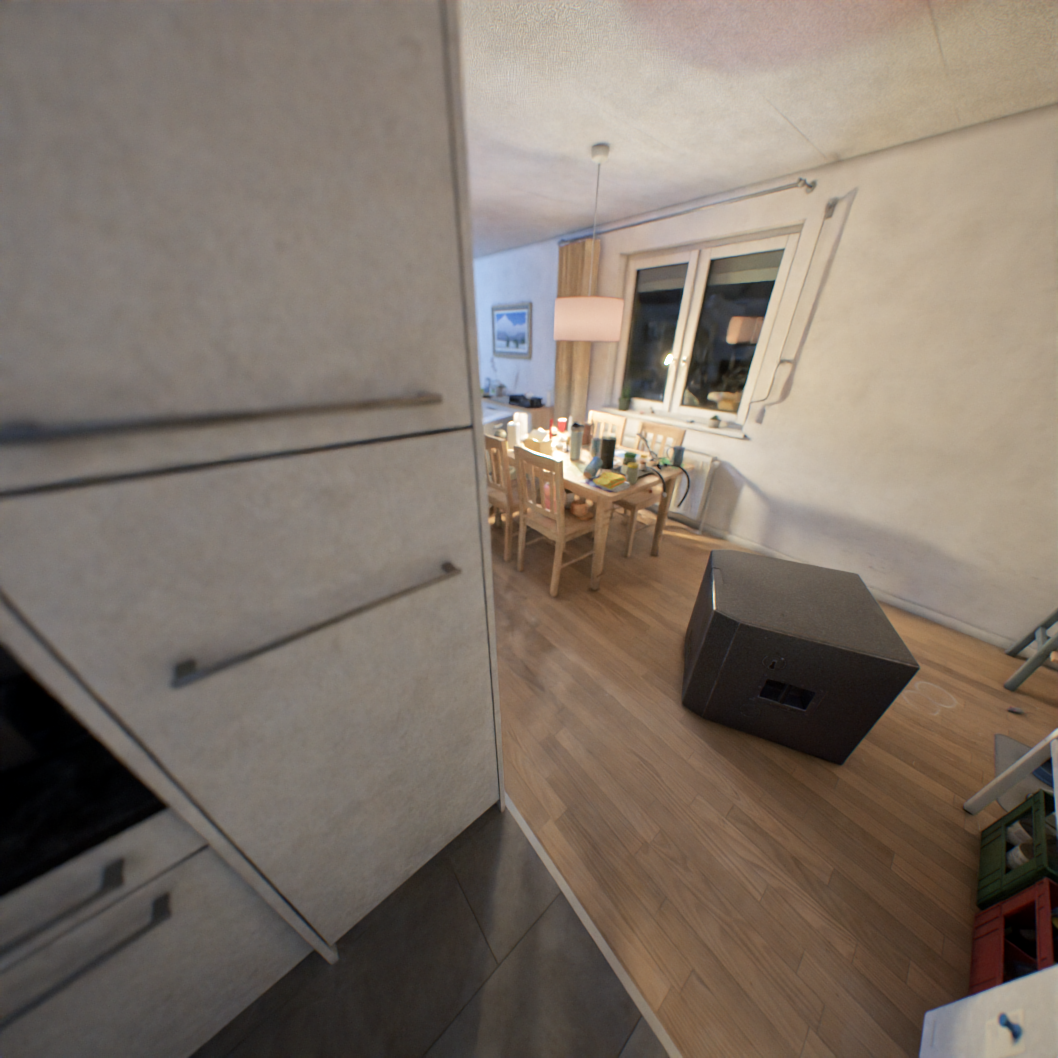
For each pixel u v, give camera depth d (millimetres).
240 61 311
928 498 2059
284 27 319
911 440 2040
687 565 2698
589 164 2009
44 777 529
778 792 1346
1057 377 1625
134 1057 681
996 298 1684
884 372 2040
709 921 1043
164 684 456
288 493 462
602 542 2212
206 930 673
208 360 369
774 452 2587
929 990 938
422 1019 885
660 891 1098
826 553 2530
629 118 1585
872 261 1946
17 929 475
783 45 1181
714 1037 869
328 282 406
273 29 315
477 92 1435
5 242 275
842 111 1511
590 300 1994
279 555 484
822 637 1251
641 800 1315
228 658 493
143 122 292
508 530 2580
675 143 1779
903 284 1888
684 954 986
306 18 324
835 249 2040
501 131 1704
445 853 1171
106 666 413
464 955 978
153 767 486
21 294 288
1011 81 1322
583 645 1976
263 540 465
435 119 410
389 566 598
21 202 273
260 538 461
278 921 787
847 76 1313
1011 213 1589
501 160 1982
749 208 2276
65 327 307
